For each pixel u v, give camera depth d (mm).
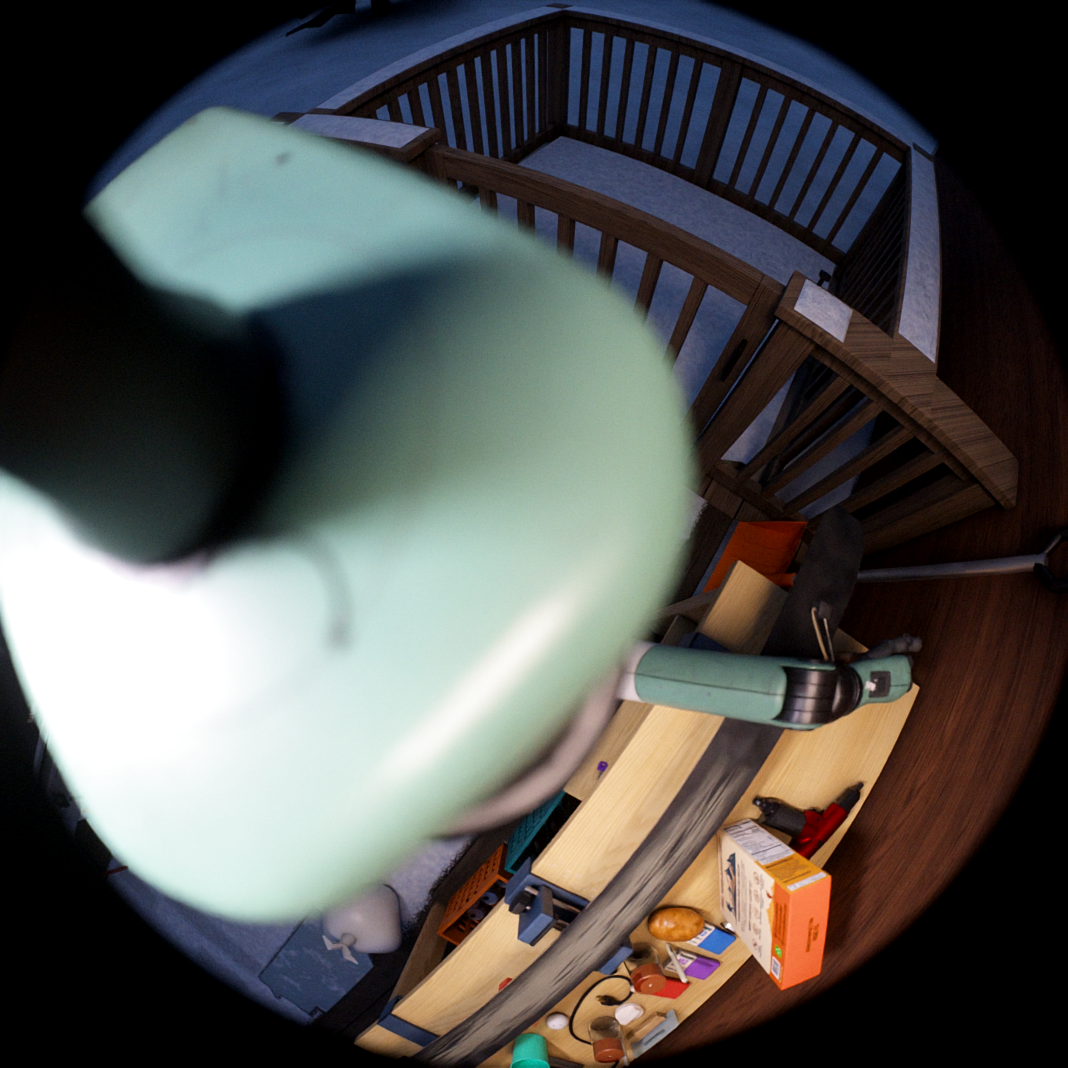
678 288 1862
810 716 424
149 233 111
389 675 77
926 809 550
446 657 78
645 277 1082
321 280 98
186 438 63
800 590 683
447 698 76
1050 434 617
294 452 87
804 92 1228
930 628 867
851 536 711
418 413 88
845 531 713
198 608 80
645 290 1124
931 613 891
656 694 537
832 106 1181
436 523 83
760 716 462
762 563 1562
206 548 81
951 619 800
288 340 94
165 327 52
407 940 1329
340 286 97
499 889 1336
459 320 94
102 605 79
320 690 76
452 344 92
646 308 1185
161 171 125
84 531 55
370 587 81
